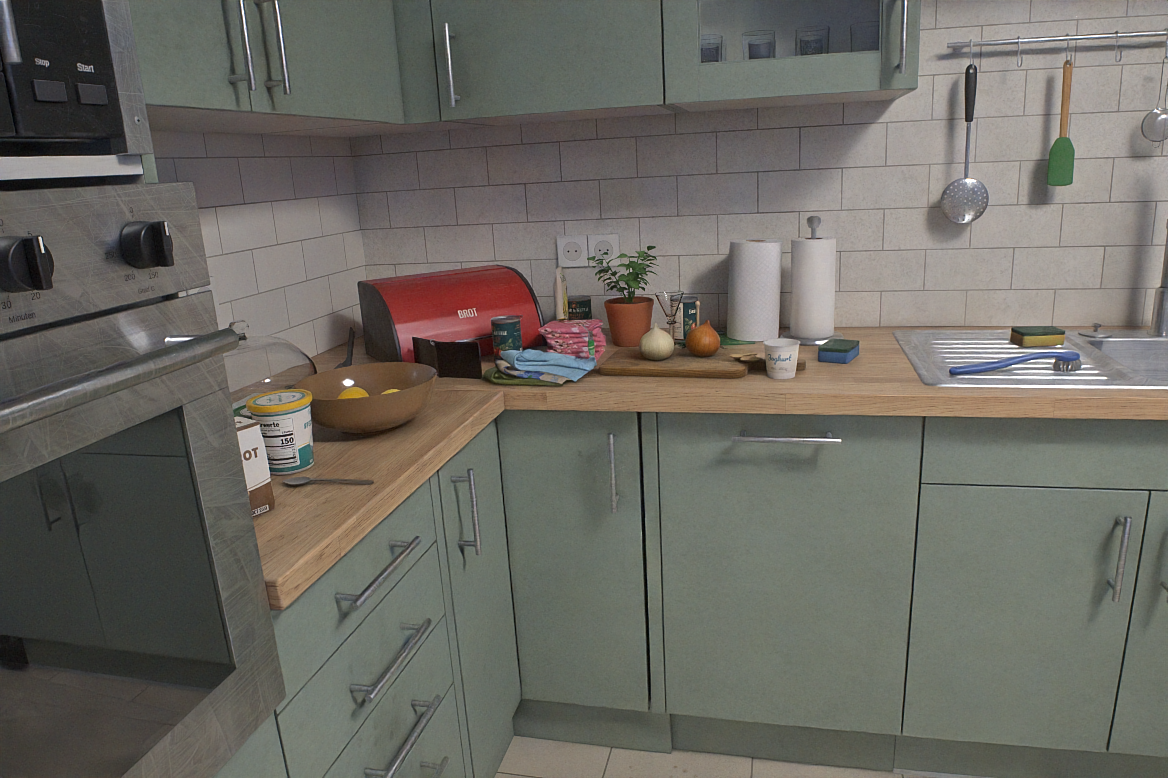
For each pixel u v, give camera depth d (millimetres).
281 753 954
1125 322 1864
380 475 1187
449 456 1350
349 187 2187
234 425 835
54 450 621
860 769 1782
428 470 1270
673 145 1995
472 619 1557
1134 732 1544
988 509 1492
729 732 1833
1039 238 1859
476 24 1700
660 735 1858
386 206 2215
